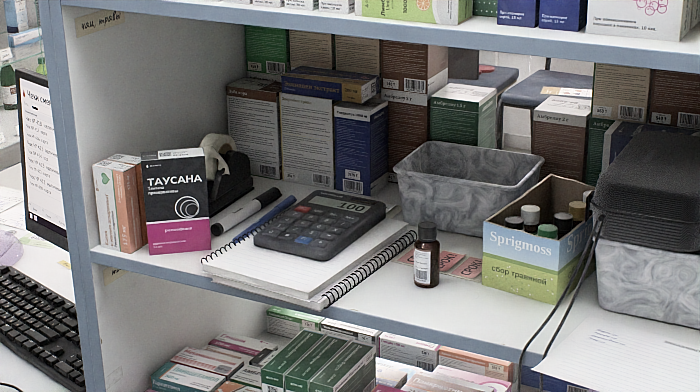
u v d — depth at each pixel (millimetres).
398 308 1140
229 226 1328
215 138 1394
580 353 1048
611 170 1093
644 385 993
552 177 1275
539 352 1052
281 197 1432
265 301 1188
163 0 1114
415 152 1367
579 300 1151
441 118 1403
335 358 1253
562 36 946
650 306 1099
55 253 2010
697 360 1032
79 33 1213
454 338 1089
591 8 945
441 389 1366
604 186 1069
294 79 1424
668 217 1043
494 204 1271
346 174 1433
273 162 1484
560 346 1061
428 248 1164
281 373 1225
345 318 1144
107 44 1259
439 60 1418
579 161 1335
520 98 4361
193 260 1257
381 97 1434
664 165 1104
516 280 1159
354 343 1284
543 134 1345
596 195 1079
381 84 1427
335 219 1264
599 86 1291
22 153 1832
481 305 1144
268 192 1404
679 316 1089
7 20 4401
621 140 1240
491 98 1413
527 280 1151
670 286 1079
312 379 1211
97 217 1293
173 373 1431
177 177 1242
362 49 1422
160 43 1348
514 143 5173
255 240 1232
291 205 1406
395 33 1003
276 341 1665
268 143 1477
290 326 1663
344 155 1425
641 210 1054
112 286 1340
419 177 1301
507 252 1155
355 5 1030
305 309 1165
